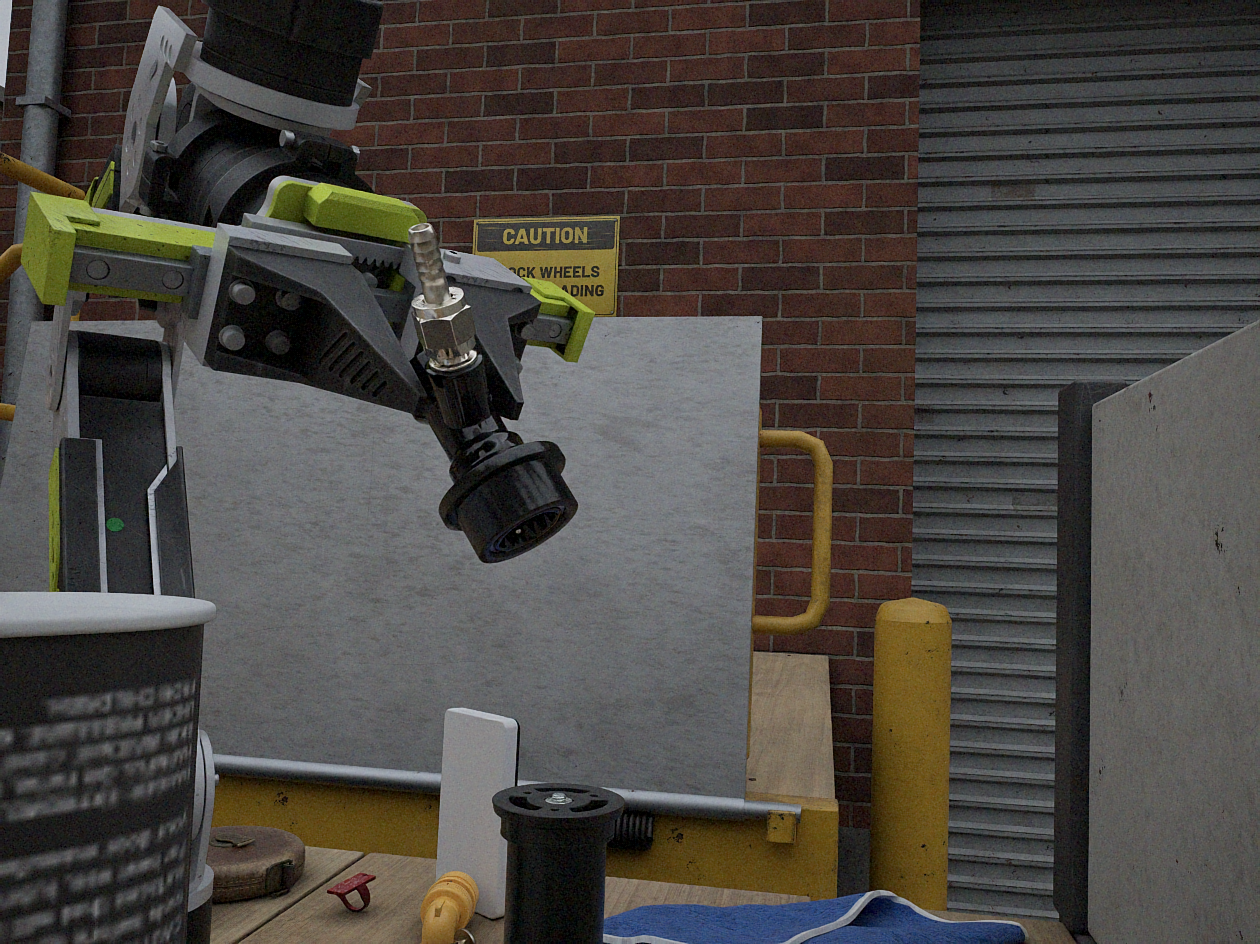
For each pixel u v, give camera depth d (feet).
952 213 9.865
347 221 1.074
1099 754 2.405
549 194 9.335
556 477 0.920
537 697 3.816
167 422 2.019
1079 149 9.632
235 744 3.994
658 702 3.731
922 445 9.765
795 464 8.743
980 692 9.473
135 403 2.015
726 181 9.031
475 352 0.921
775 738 4.866
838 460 8.677
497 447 0.920
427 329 0.879
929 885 7.147
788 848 3.619
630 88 9.260
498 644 3.886
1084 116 9.695
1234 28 9.494
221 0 1.159
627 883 2.759
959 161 9.887
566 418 4.026
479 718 2.553
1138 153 9.556
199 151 1.255
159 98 1.325
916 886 7.136
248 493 4.212
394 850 3.893
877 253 8.737
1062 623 2.655
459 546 3.996
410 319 1.118
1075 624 2.547
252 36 1.168
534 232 9.327
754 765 4.267
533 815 1.689
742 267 8.950
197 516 4.233
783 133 8.965
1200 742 1.769
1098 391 2.573
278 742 3.964
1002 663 9.490
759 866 3.634
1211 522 1.744
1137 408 2.176
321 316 0.950
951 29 9.940
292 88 1.199
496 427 0.942
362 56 1.238
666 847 3.700
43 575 4.308
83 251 0.908
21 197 9.994
